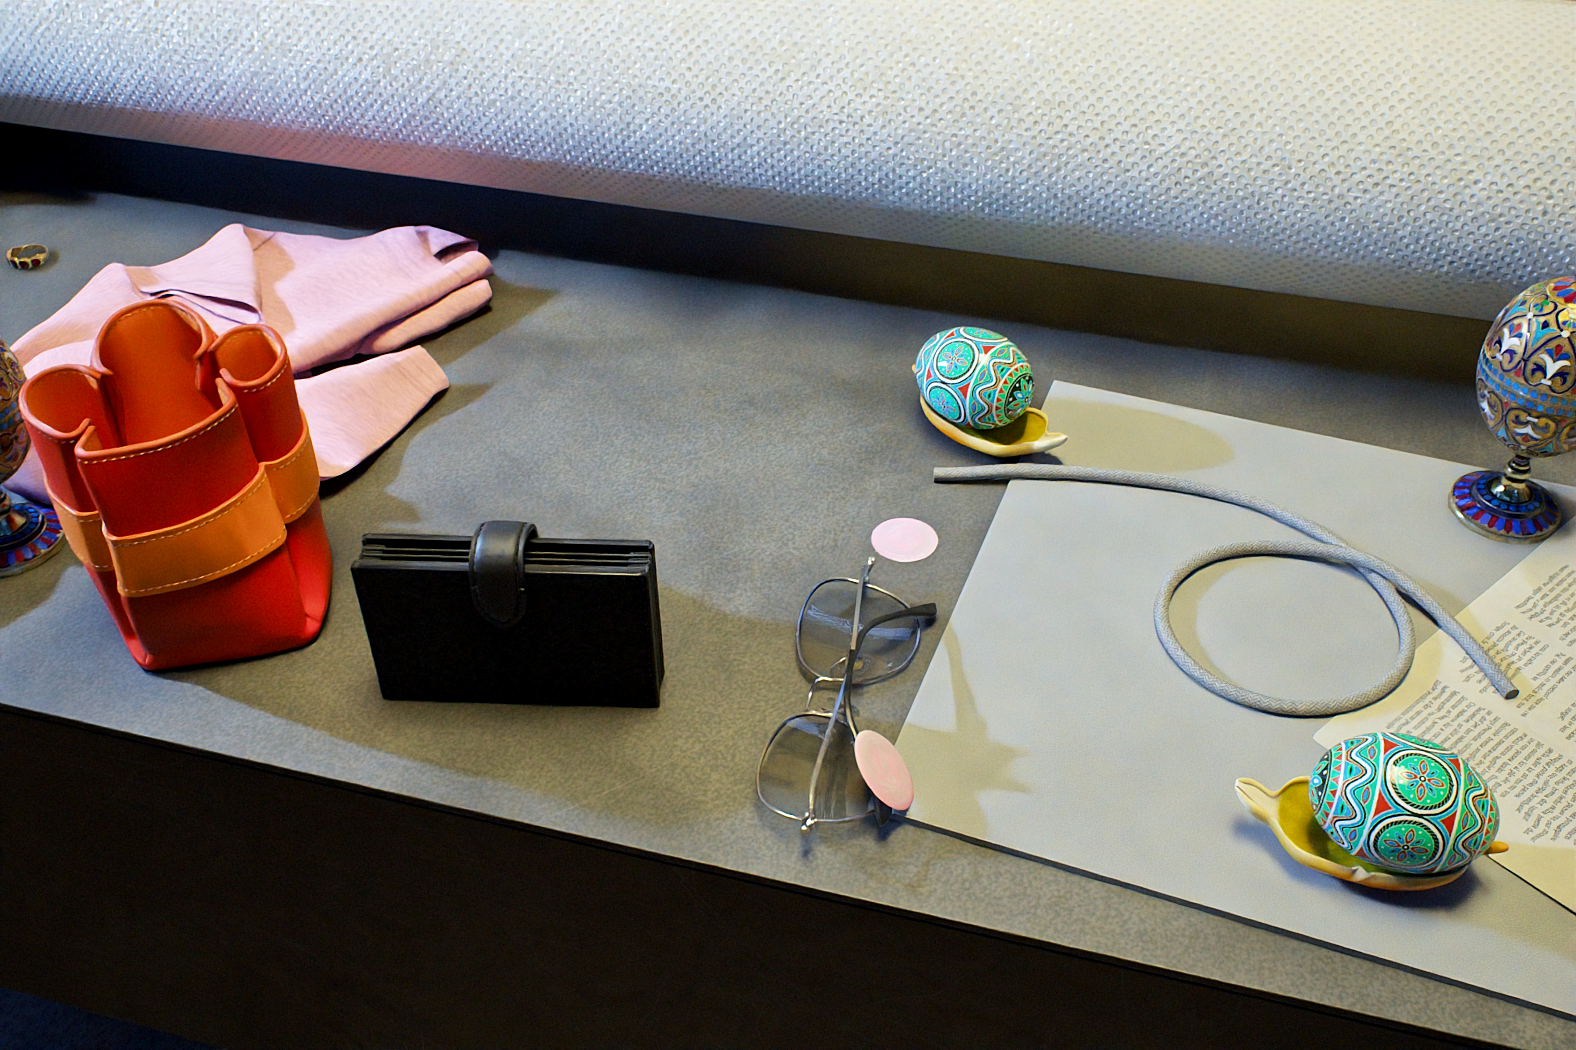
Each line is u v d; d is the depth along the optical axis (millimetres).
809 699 572
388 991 631
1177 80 650
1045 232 700
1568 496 655
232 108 776
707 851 520
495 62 720
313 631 595
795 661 588
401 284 787
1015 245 717
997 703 566
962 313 776
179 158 913
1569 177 619
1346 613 601
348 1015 653
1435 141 628
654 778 544
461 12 720
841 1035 558
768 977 548
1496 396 598
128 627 583
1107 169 666
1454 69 628
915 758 546
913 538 642
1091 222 686
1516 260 642
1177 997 490
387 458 688
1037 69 662
